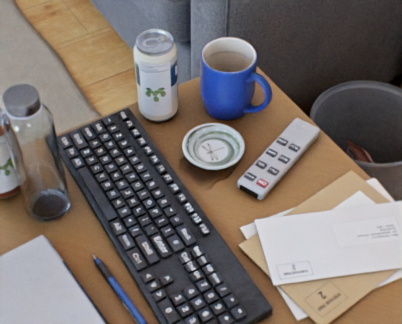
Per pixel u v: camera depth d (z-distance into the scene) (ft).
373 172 4.568
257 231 3.402
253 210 3.496
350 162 3.706
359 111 5.170
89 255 3.318
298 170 3.668
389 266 3.272
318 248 3.324
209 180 3.619
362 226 3.417
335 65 5.245
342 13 4.864
